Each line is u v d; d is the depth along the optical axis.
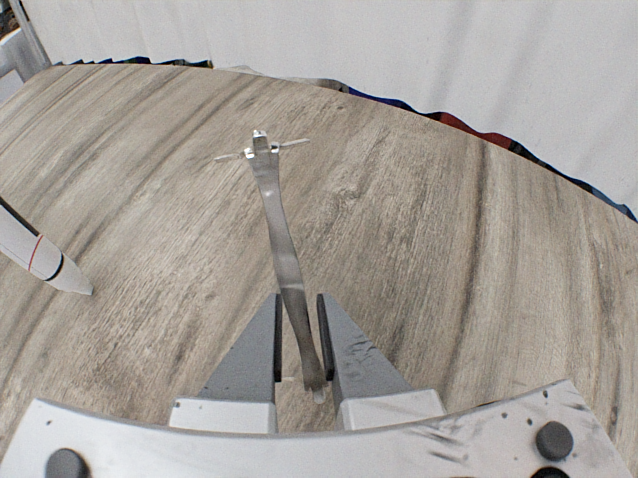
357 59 0.313
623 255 0.224
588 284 0.206
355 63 0.319
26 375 0.150
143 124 0.313
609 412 0.140
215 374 0.062
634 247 0.230
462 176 0.270
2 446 0.110
